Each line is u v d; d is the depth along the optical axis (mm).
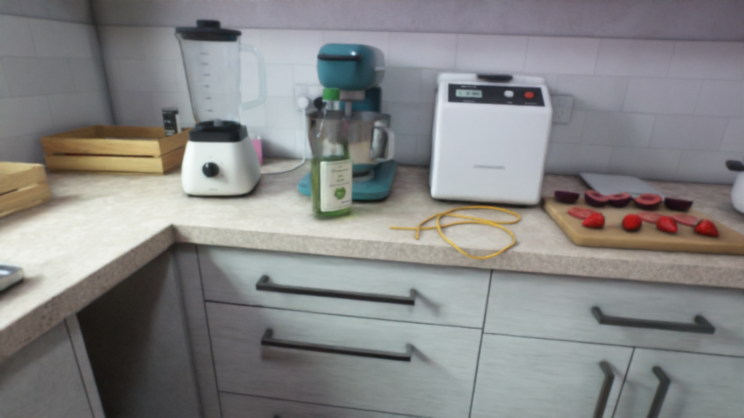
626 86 1144
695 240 735
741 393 789
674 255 723
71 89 1196
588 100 1169
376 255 760
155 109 1339
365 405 915
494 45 1150
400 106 1240
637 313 756
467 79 944
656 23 1090
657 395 771
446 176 916
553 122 1202
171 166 1142
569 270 724
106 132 1285
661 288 734
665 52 1104
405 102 1234
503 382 847
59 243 687
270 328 873
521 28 1134
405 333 834
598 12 1098
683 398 808
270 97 1279
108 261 635
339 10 1175
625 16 1094
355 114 1075
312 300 834
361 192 919
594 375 815
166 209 859
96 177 1064
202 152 911
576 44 1124
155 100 1328
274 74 1253
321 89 1238
